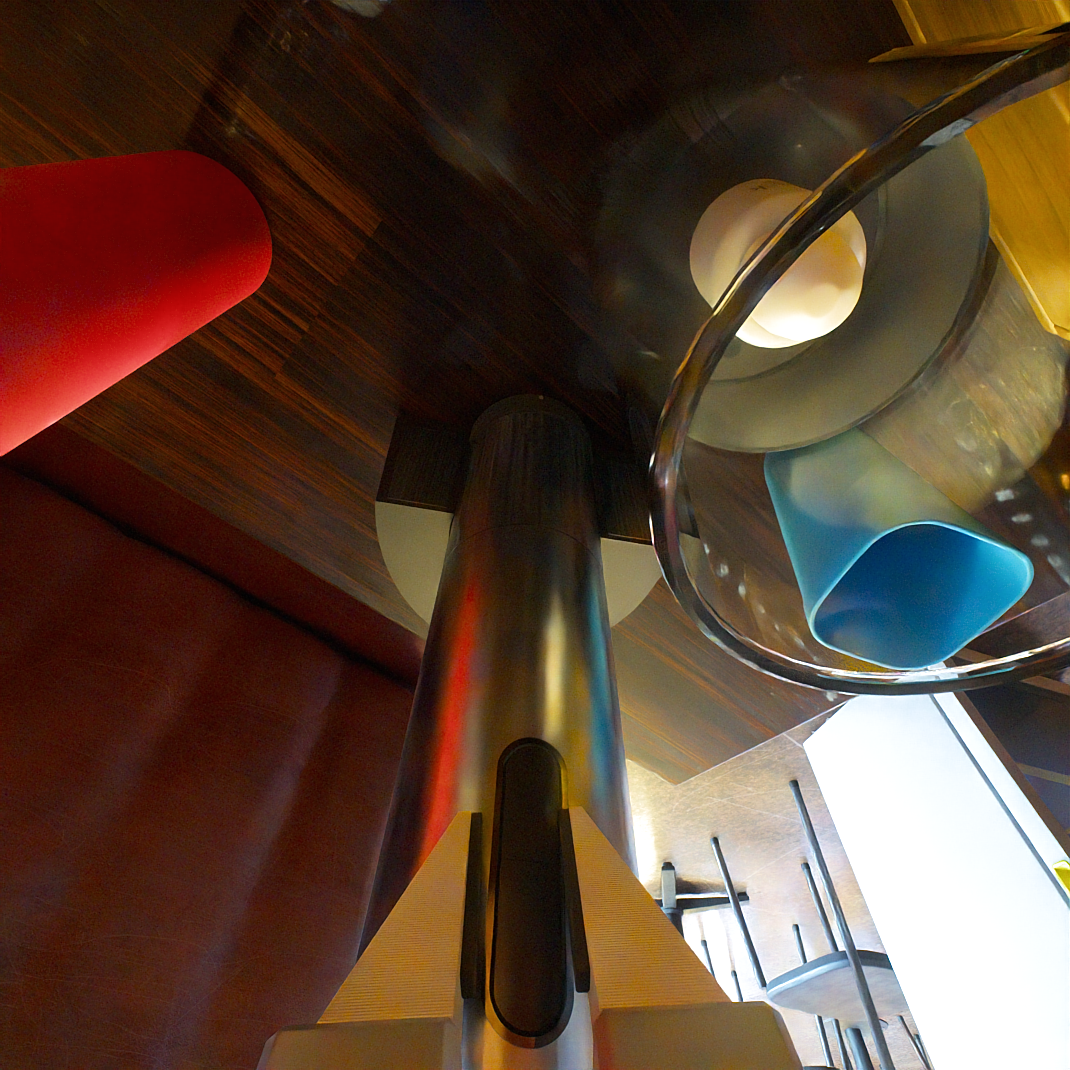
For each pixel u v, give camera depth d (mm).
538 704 131
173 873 536
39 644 566
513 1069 81
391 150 212
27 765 509
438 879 93
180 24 194
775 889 2232
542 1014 87
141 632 623
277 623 734
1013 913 1047
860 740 1463
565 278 236
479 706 131
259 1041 517
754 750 1702
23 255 125
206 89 203
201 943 525
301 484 298
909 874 1246
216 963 529
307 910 591
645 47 193
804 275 136
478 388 265
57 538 616
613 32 191
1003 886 1074
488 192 219
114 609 618
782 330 145
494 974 90
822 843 2014
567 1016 87
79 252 139
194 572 699
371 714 756
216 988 524
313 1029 70
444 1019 71
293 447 286
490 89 201
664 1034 68
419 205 222
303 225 227
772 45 192
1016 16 147
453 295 242
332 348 256
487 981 89
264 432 281
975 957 1085
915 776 1295
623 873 93
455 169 215
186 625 658
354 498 303
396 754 749
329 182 219
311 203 223
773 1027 69
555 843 107
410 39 194
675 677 378
